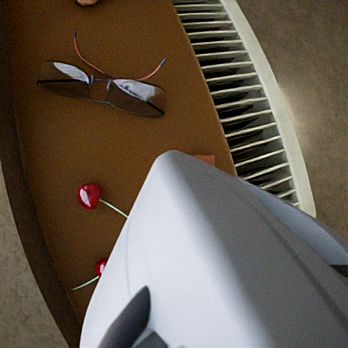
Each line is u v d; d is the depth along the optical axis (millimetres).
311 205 358
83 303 207
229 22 355
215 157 241
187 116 238
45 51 213
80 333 197
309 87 1133
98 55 224
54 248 205
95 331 57
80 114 218
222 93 344
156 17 240
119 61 228
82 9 223
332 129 1147
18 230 159
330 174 1120
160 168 52
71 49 219
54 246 206
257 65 355
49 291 174
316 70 1161
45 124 211
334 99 1174
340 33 1259
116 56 228
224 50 402
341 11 1285
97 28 226
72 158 214
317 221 71
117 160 222
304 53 1153
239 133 341
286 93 1092
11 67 205
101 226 216
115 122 224
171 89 237
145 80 232
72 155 214
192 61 243
